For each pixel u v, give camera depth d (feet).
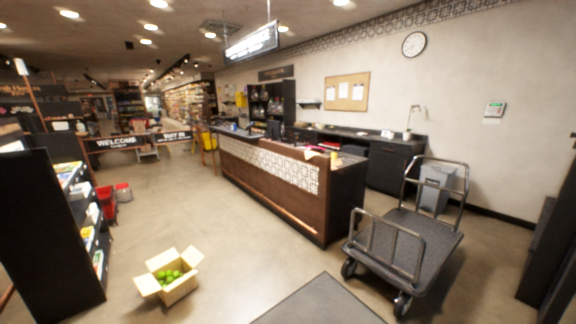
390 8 9.894
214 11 9.728
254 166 10.155
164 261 6.021
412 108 9.558
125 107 27.751
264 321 4.953
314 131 14.211
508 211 8.443
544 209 6.692
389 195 11.040
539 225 5.897
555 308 2.686
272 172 8.837
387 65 11.036
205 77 30.641
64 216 4.672
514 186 8.156
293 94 17.250
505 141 8.098
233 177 12.296
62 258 4.829
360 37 11.864
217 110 33.282
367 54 11.782
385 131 11.435
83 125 16.281
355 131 13.357
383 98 11.571
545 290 4.897
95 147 12.889
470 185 9.261
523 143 7.732
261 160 9.416
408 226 6.858
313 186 6.843
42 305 4.819
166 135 15.037
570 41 6.499
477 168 8.945
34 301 4.719
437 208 6.785
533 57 7.137
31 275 4.584
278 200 8.940
